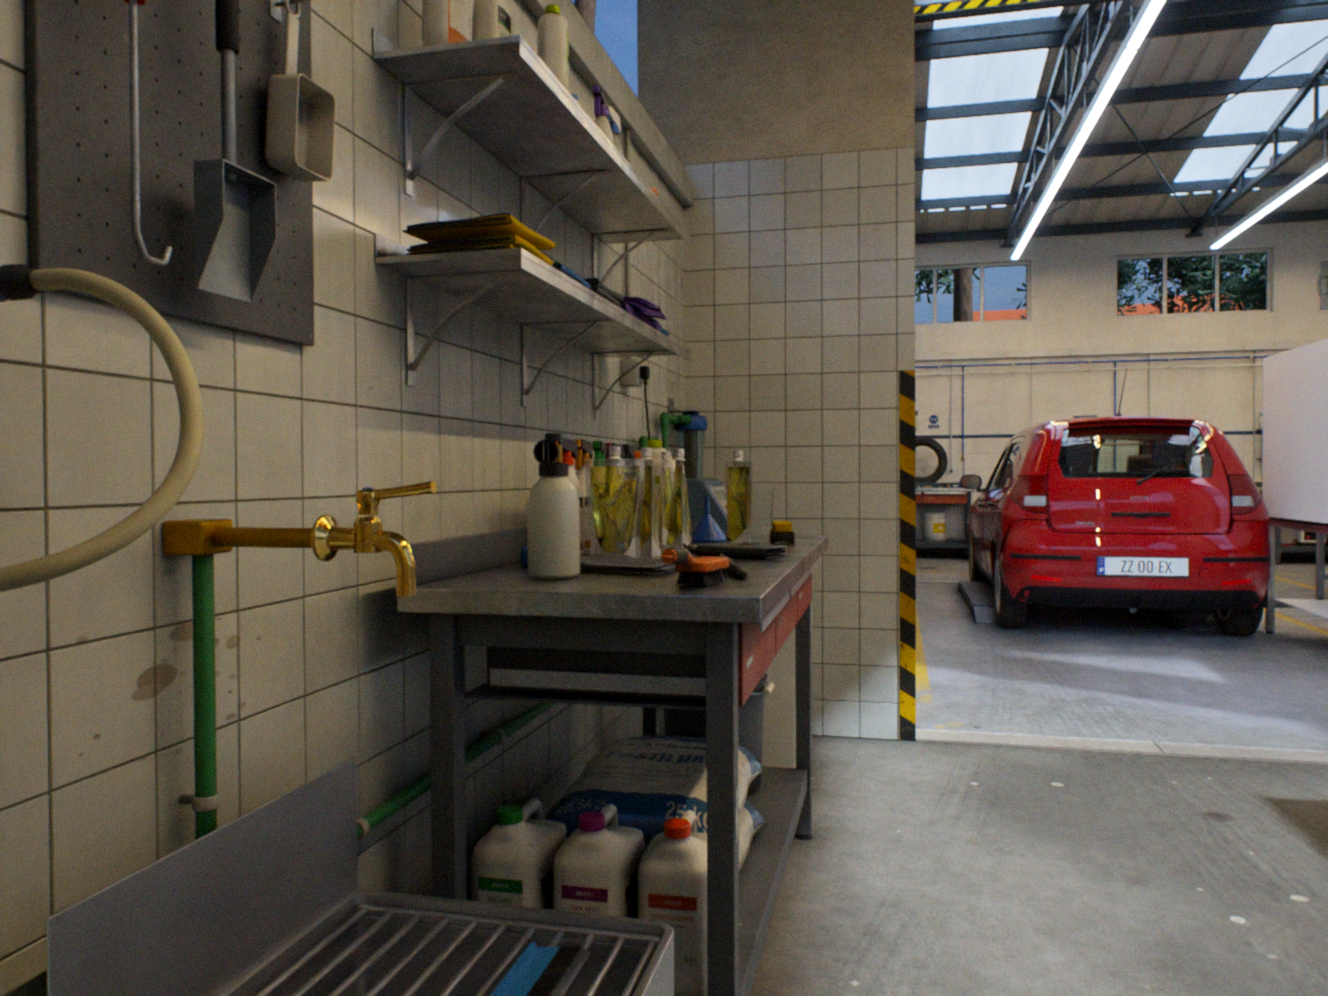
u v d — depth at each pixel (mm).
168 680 1178
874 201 3880
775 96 3966
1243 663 5423
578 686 1595
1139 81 8933
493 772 2132
